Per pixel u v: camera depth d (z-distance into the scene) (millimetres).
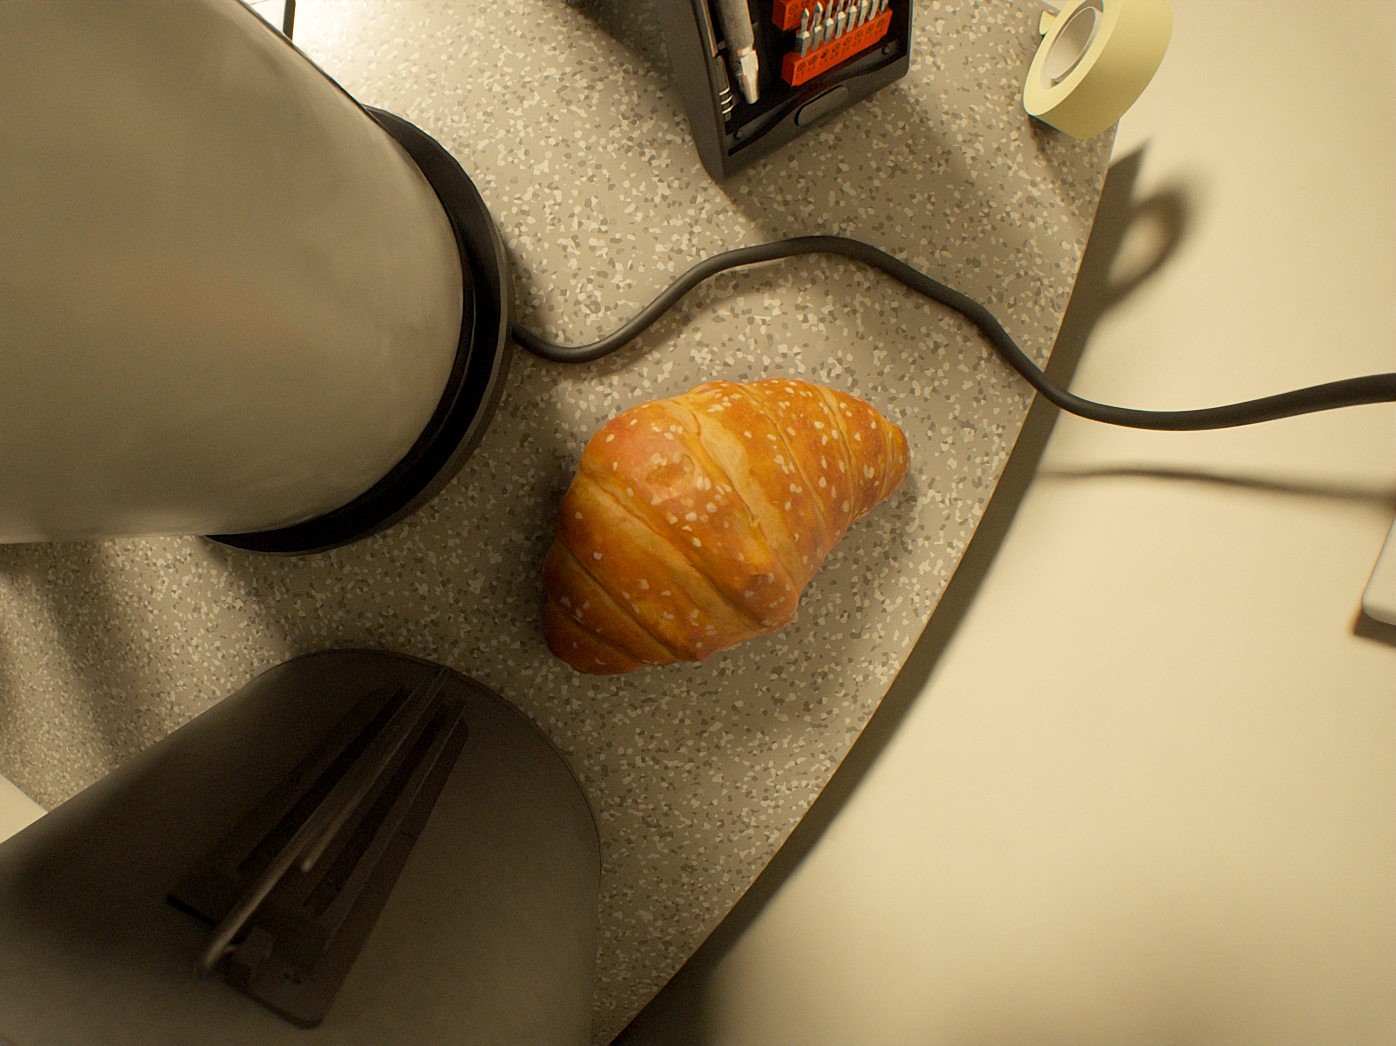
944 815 166
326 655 242
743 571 152
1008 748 151
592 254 194
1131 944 82
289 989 86
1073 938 98
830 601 193
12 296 55
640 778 223
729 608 162
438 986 103
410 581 234
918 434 174
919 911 155
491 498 220
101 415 78
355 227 112
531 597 223
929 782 182
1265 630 78
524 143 192
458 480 222
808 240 167
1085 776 117
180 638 271
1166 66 125
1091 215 139
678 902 228
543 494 215
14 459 73
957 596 210
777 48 143
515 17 182
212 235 78
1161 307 130
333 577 243
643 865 230
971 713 175
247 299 90
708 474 150
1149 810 94
